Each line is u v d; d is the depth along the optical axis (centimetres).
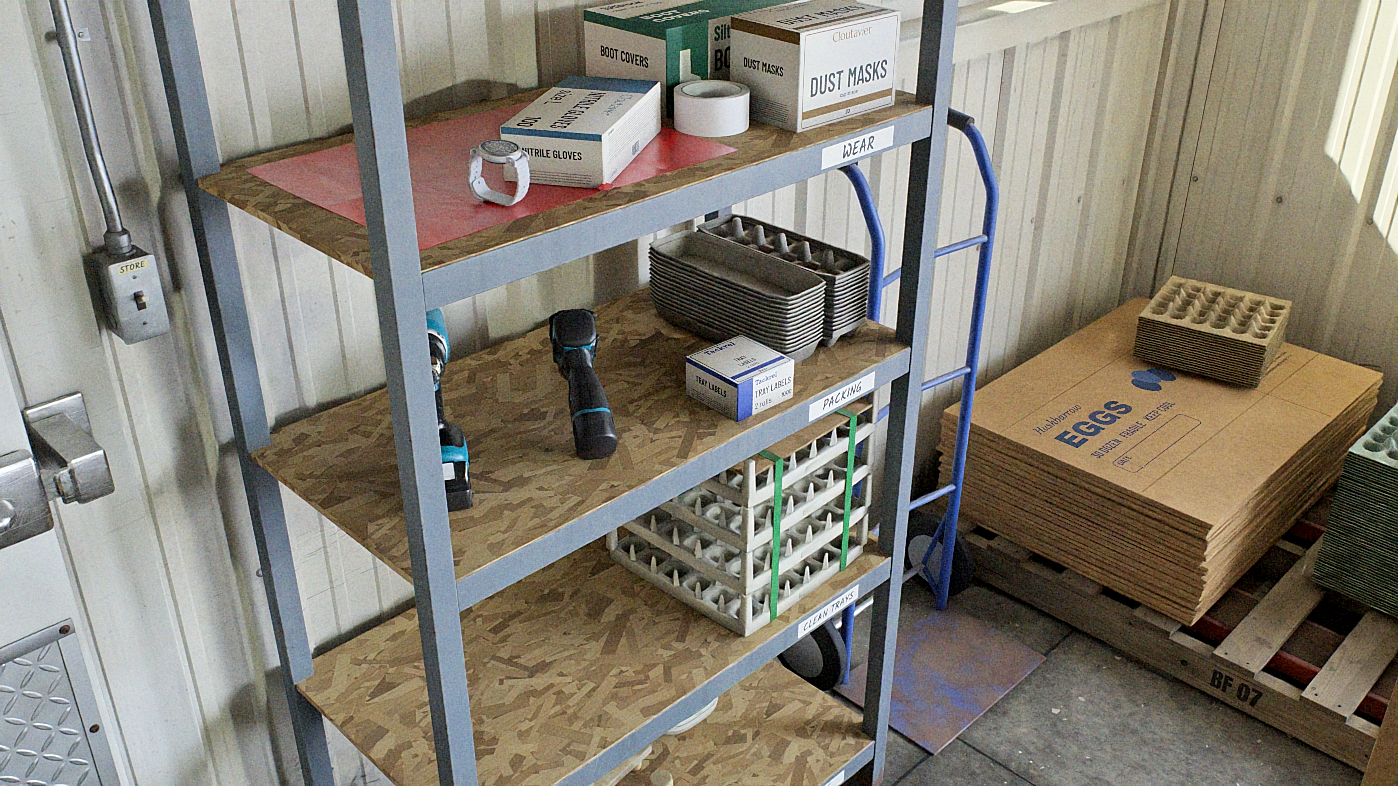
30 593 145.2
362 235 132.5
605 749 174.0
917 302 191.4
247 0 152.7
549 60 188.2
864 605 272.4
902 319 194.3
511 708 180.9
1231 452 276.3
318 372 178.5
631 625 197.4
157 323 151.4
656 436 170.5
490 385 183.1
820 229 250.9
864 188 215.1
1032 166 301.6
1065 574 280.5
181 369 163.2
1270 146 323.0
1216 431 284.3
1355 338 325.4
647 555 210.6
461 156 155.6
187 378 164.0
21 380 146.0
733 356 178.4
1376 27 297.8
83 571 159.6
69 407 150.0
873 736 233.6
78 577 159.4
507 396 180.2
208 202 150.5
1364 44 300.6
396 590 203.2
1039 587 284.0
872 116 171.9
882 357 191.5
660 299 199.3
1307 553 287.9
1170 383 304.5
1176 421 288.2
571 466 163.6
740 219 203.6
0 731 148.2
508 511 154.4
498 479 160.8
